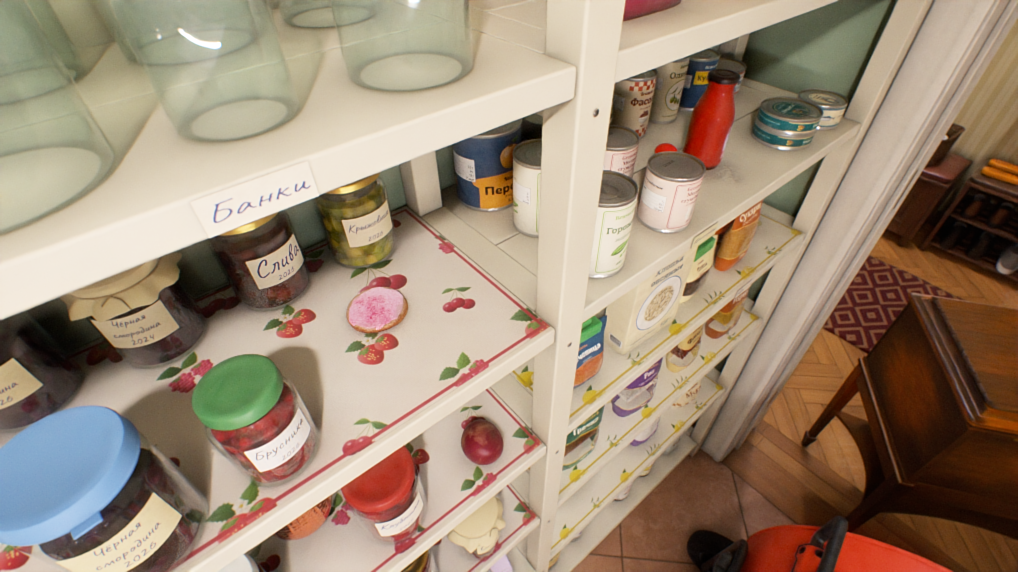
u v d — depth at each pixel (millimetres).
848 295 2365
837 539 857
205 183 230
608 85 362
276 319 548
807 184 1079
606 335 835
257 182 236
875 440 1334
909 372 1241
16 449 303
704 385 1486
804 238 1071
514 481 954
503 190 677
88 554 297
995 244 2536
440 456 698
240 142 261
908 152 902
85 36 400
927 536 1551
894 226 2605
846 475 1710
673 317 871
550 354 568
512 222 675
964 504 1186
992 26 786
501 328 531
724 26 425
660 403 1076
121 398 473
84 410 322
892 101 876
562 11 325
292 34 408
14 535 266
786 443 1806
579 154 385
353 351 511
